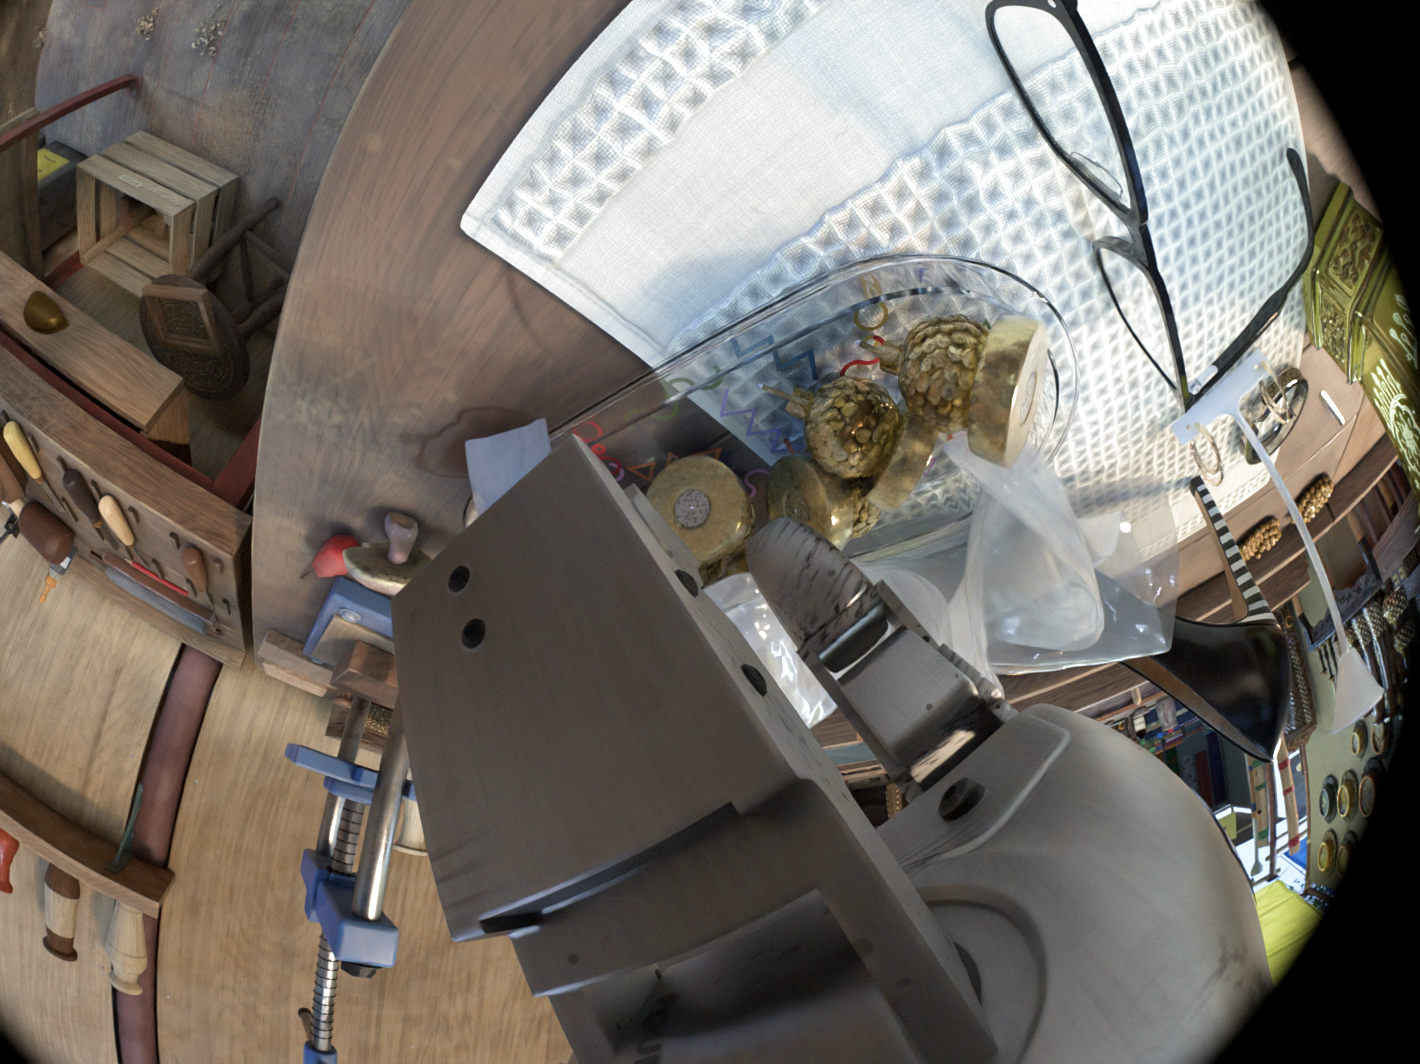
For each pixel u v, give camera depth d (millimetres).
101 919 272
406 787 287
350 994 530
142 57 360
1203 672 98
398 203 112
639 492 62
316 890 261
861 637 106
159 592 504
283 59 501
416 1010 585
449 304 140
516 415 177
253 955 460
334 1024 462
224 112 557
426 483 216
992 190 85
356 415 183
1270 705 57
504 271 130
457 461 201
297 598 372
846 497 140
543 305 139
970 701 66
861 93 76
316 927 581
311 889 261
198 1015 287
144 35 315
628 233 116
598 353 152
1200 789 2796
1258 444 73
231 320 595
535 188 107
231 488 434
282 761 721
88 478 299
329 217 114
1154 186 59
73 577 533
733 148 94
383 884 234
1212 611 210
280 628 467
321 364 162
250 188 720
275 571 331
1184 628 115
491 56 80
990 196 87
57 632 471
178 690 623
